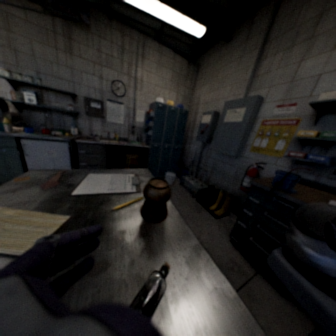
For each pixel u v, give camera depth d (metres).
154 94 2.440
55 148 1.590
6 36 1.439
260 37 1.512
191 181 2.291
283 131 1.287
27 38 1.510
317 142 1.074
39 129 1.858
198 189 2.026
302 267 0.339
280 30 1.327
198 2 1.544
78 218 0.344
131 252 0.274
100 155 1.840
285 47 1.286
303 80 1.159
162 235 0.332
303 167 1.152
